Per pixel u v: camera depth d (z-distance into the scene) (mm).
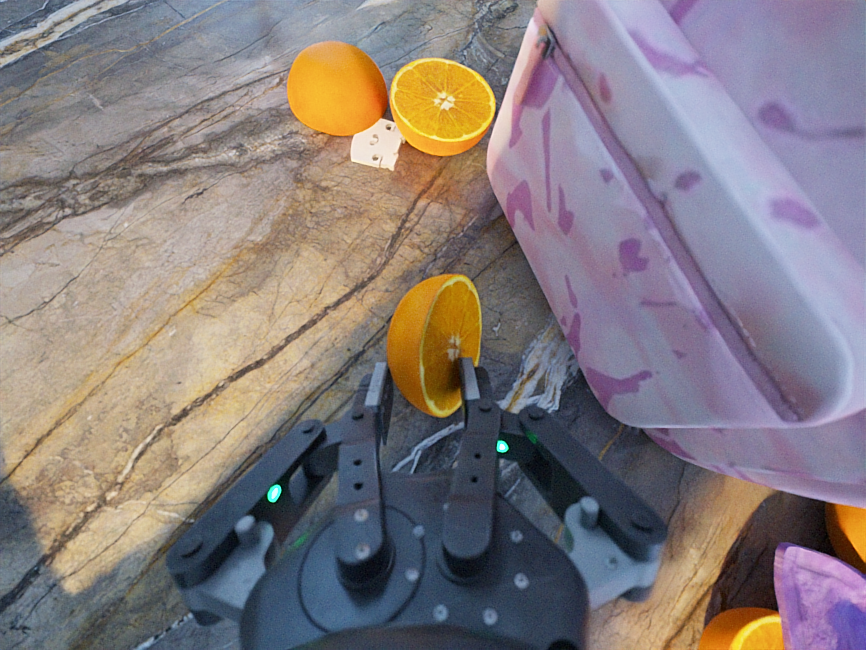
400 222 243
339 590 86
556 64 144
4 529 166
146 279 210
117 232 217
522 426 135
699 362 124
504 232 250
